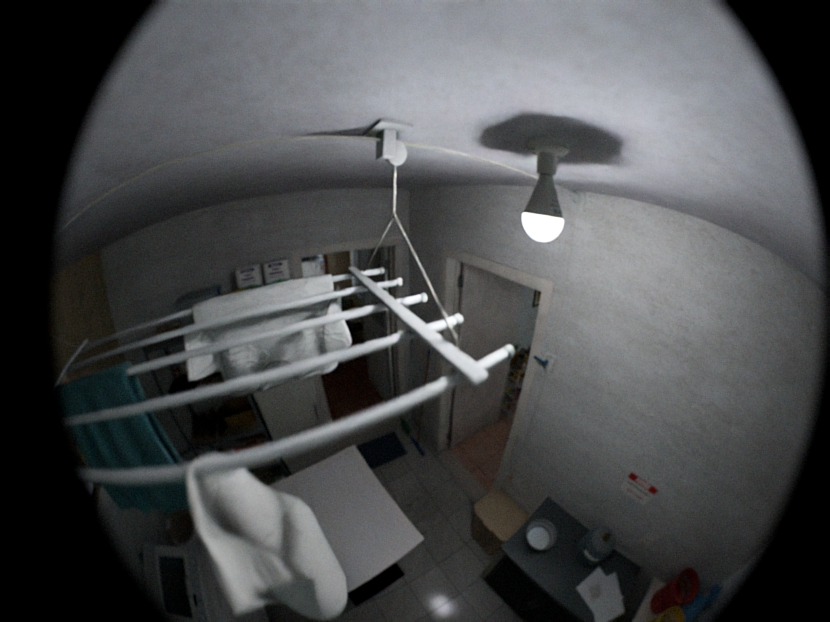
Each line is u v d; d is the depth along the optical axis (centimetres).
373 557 84.8
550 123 26.6
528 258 123.4
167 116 8.5
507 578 104.0
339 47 11.9
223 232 128.9
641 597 49.9
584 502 104.8
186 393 17.9
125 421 13.3
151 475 7.2
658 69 7.3
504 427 298.7
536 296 301.1
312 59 12.5
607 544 73.9
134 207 26.4
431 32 11.4
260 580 10.7
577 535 98.7
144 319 91.0
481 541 158.5
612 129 21.6
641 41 5.9
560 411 118.7
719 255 44.0
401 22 10.1
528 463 143.4
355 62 14.6
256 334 32.7
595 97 15.9
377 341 34.0
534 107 22.7
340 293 51.8
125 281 71.1
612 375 91.2
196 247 116.5
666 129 14.6
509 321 251.5
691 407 56.9
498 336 248.1
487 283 213.9
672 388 65.6
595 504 98.1
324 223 178.6
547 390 125.1
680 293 61.1
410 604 112.0
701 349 54.0
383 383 318.6
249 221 140.3
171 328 101.4
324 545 28.1
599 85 13.5
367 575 75.3
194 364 38.3
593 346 98.8
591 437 102.2
